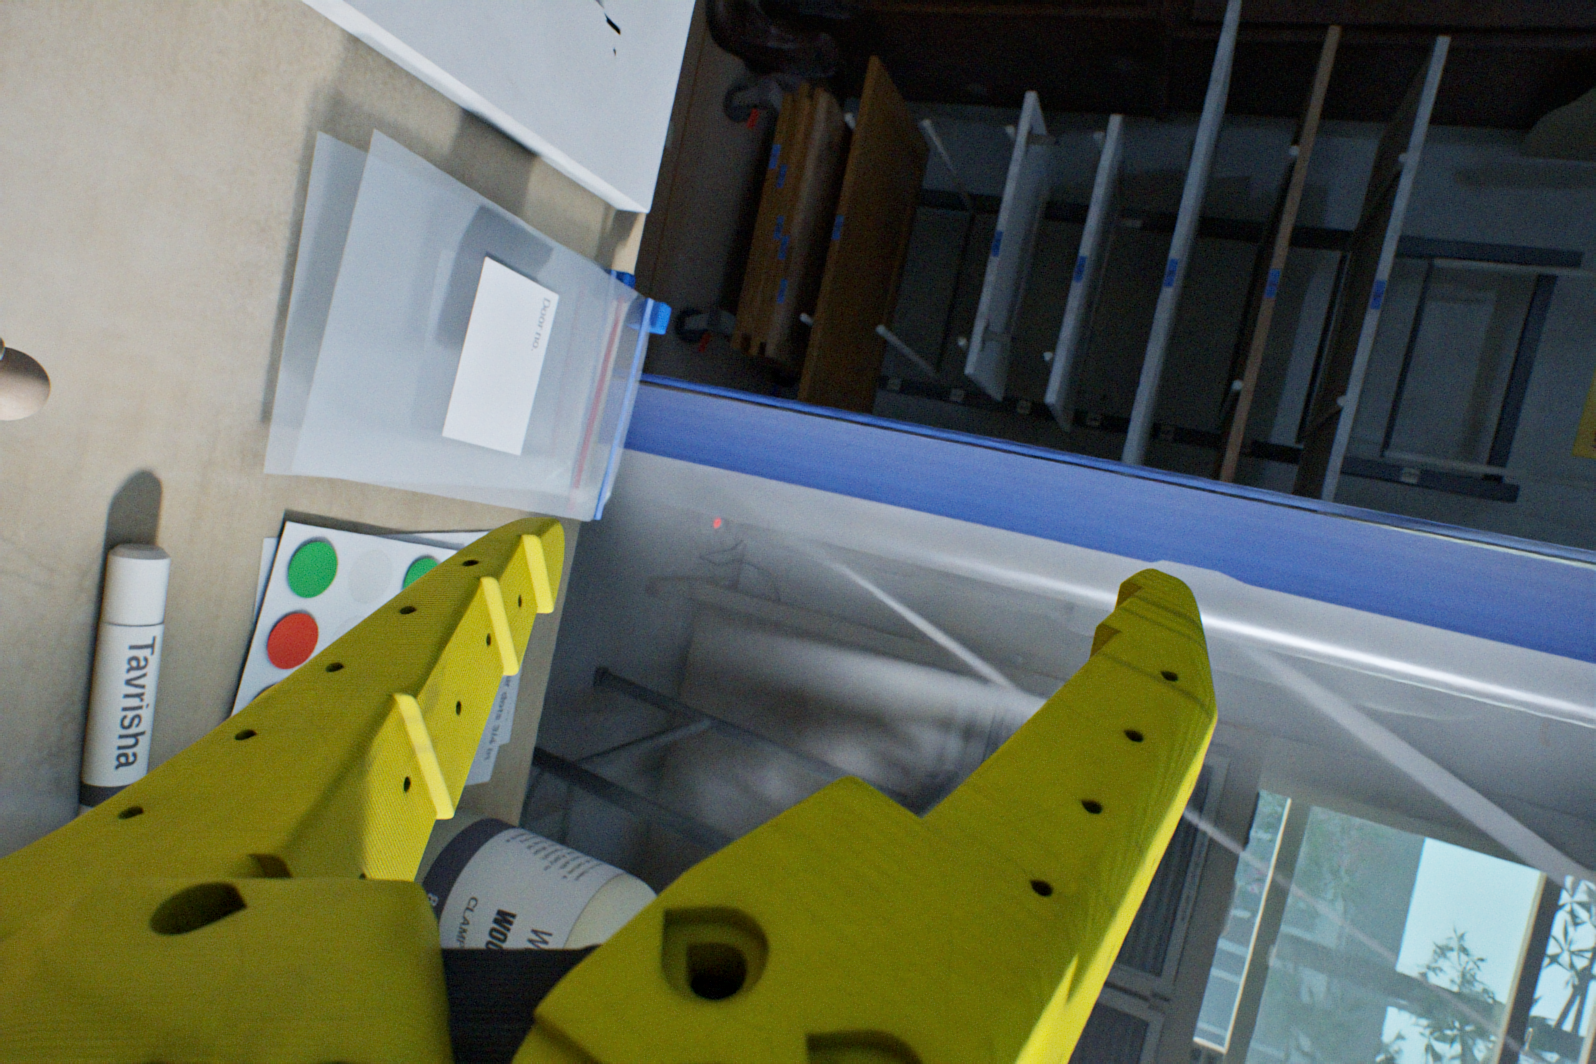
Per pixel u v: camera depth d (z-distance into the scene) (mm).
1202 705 84
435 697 88
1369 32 1811
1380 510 2083
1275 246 1622
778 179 1971
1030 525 437
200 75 240
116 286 232
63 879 62
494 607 103
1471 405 2029
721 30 1849
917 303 2472
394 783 83
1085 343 2011
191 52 236
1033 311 2365
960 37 2086
